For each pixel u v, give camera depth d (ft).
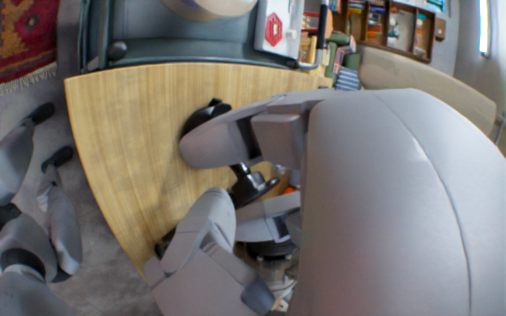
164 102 0.511
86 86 0.295
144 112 0.466
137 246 0.579
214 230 0.223
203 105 0.647
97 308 2.735
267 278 1.127
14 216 0.363
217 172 0.858
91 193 2.497
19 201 1.208
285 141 0.202
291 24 1.568
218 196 0.277
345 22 7.599
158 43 0.730
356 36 7.630
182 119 0.593
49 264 0.483
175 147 0.611
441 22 4.080
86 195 2.411
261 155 0.284
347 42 6.119
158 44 0.733
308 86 1.399
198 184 0.776
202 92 0.619
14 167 0.426
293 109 0.193
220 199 0.272
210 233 0.218
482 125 0.605
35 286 0.256
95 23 0.877
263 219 0.338
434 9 4.399
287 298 4.443
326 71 7.073
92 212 2.572
